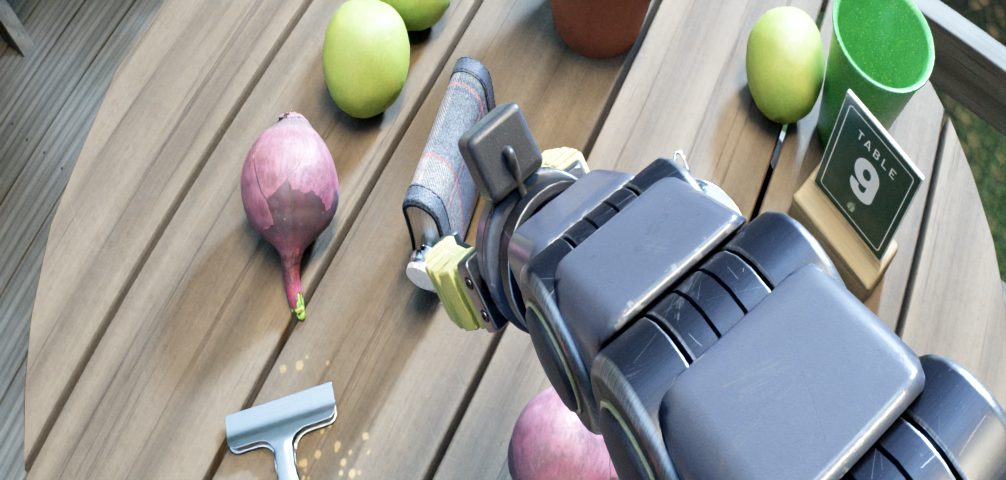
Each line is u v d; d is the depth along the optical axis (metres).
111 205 0.656
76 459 0.574
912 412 0.141
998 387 0.574
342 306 0.617
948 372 0.143
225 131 0.688
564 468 0.498
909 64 0.596
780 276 0.179
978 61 1.014
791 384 0.157
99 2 1.975
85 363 0.610
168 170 0.666
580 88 0.684
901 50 0.603
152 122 0.685
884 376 0.148
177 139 0.678
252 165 0.586
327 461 0.573
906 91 0.550
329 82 0.642
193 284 0.626
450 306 0.377
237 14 0.726
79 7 1.977
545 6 0.717
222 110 0.687
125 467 0.572
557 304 0.225
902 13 0.590
